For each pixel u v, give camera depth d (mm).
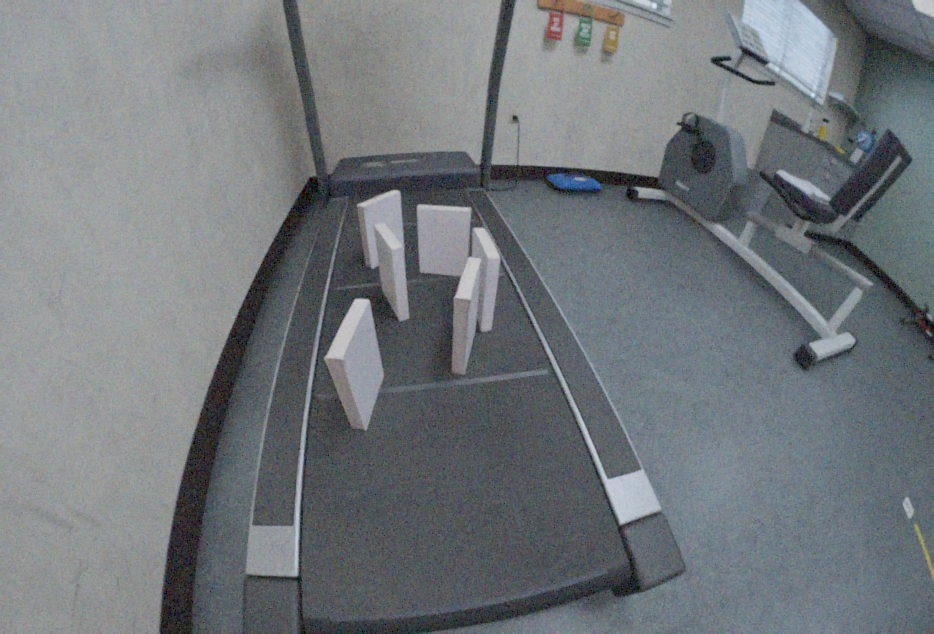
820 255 921
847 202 689
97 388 356
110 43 262
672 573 382
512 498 494
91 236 345
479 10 1272
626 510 466
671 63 1490
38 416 230
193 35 501
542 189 1908
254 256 1045
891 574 296
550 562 419
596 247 1411
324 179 1386
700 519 585
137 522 379
